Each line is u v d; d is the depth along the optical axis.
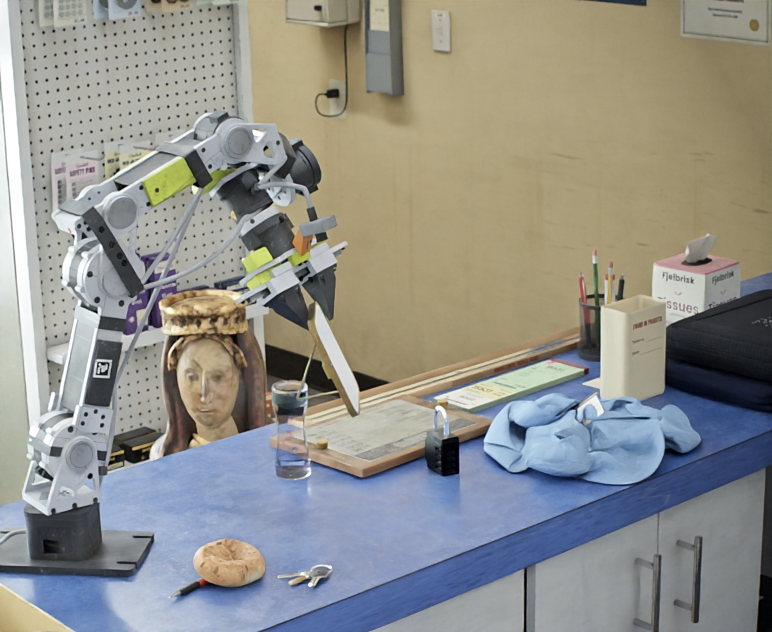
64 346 4.077
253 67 5.912
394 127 5.449
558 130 4.931
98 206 2.297
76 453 2.355
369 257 5.677
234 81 4.231
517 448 2.700
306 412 2.911
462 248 5.339
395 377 5.709
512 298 5.222
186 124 4.175
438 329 5.501
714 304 3.177
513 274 5.197
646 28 4.603
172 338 3.351
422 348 5.578
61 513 2.367
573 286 5.022
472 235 5.293
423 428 2.779
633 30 4.639
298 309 2.406
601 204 4.870
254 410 3.380
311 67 5.685
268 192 2.467
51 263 4.036
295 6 5.476
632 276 4.841
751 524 2.800
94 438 2.375
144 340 4.130
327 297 2.441
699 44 4.480
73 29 3.939
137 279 2.337
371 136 5.540
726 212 4.539
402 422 2.810
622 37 4.674
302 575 2.318
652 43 4.599
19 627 2.143
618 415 2.678
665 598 2.702
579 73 4.822
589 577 2.578
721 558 2.769
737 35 4.377
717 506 2.733
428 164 5.370
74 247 2.348
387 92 5.365
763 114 4.375
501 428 2.710
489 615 2.463
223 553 2.337
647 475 2.573
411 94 5.358
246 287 4.298
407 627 2.370
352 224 5.704
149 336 4.137
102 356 2.346
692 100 4.541
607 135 4.796
